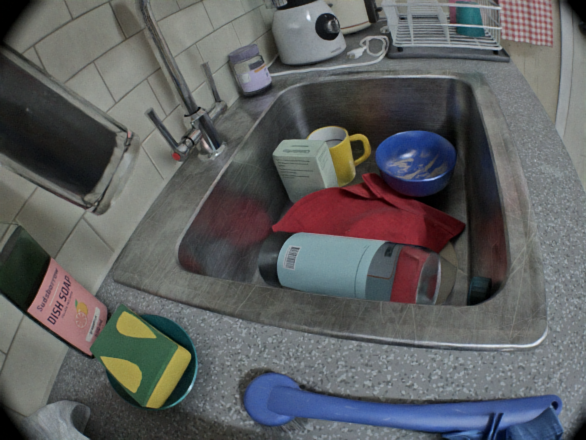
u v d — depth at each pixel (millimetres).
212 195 446
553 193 269
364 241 370
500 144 340
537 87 853
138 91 423
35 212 286
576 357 158
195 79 540
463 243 461
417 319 238
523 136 341
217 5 556
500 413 150
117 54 368
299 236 435
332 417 175
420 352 221
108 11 326
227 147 510
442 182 492
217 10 559
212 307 303
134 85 413
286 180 589
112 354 237
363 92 583
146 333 244
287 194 641
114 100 385
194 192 450
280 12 609
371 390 213
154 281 351
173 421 229
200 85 557
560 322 185
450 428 155
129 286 361
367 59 630
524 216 263
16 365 234
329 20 602
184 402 242
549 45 650
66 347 317
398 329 237
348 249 366
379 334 239
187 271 351
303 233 445
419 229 486
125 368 224
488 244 332
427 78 512
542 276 216
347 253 362
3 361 216
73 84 311
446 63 536
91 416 242
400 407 171
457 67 515
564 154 297
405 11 858
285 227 586
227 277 476
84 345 278
